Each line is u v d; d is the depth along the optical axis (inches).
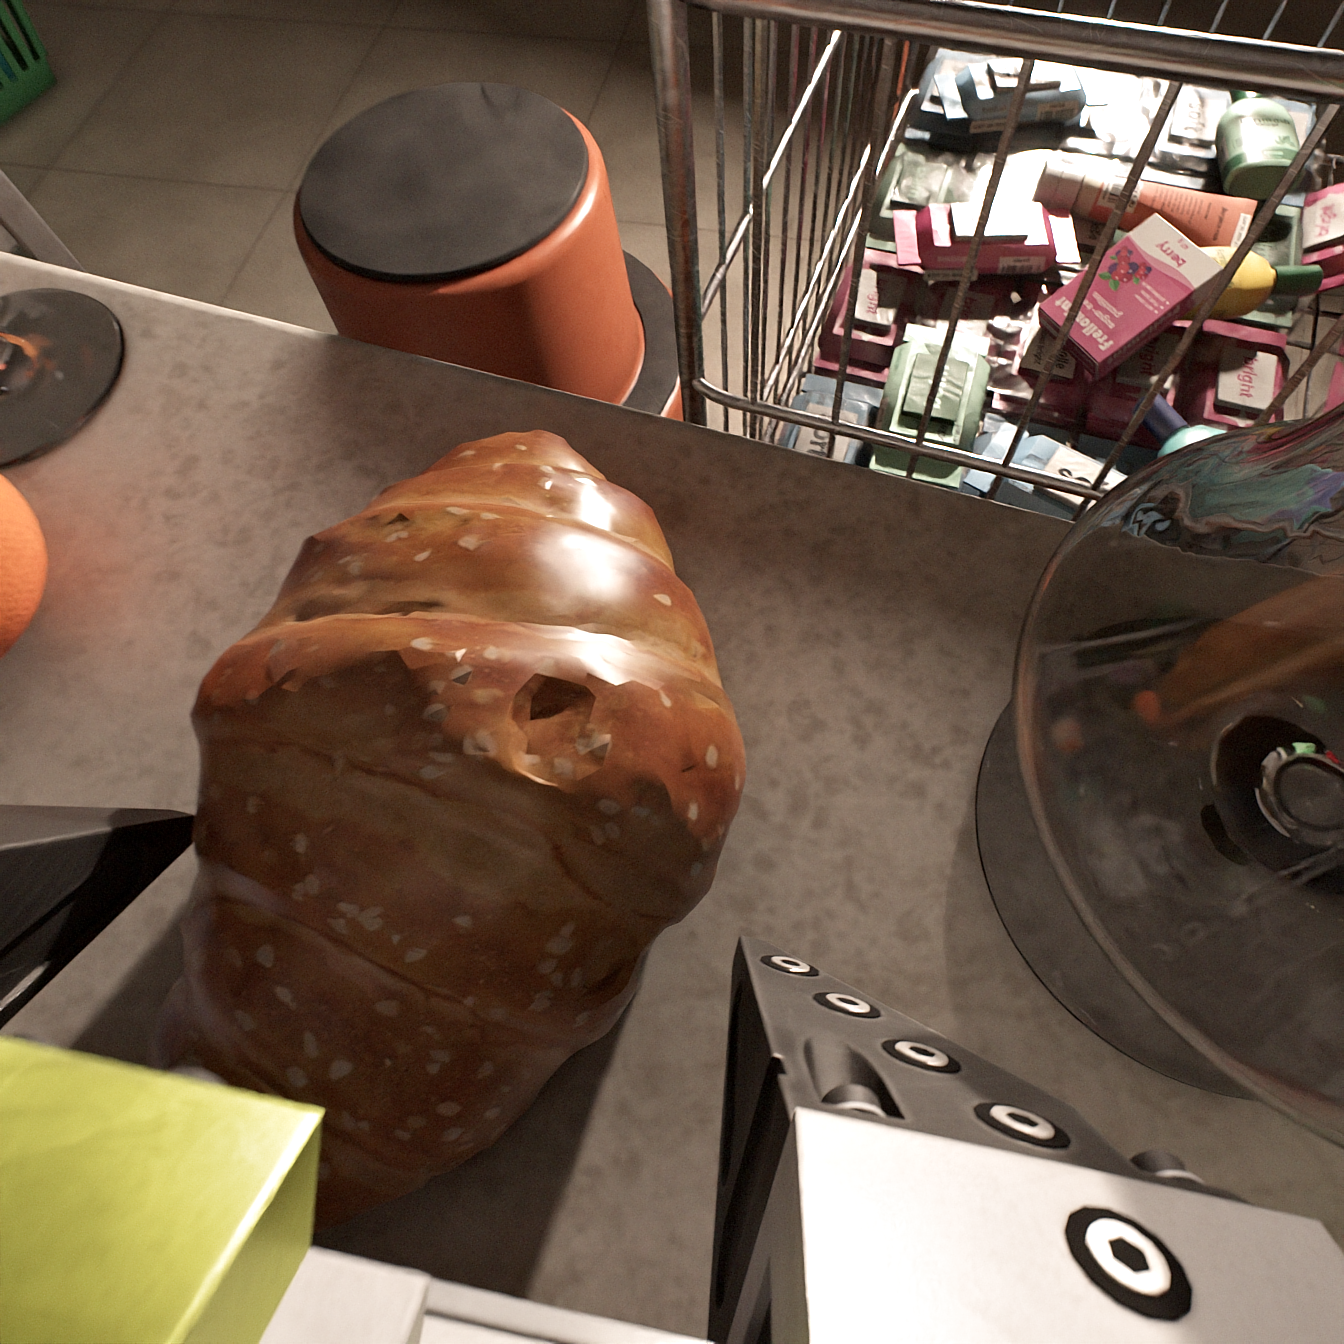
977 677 6.39
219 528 7.41
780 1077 3.09
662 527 7.12
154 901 6.09
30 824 4.31
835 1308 2.10
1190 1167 5.03
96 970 5.91
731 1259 3.41
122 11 65.25
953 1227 2.39
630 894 4.58
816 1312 2.08
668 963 5.70
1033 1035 5.37
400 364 8.06
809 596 6.76
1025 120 22.86
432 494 5.40
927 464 18.23
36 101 61.11
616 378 34.80
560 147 29.54
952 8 8.25
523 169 29.19
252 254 52.89
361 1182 4.48
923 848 5.90
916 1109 3.04
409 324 28.59
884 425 18.48
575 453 6.41
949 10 8.26
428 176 29.37
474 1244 5.10
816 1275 2.17
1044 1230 2.44
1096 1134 3.15
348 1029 4.26
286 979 4.31
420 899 4.17
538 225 27.96
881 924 5.71
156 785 6.46
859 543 6.93
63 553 7.41
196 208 55.08
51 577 7.32
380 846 4.19
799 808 6.07
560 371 31.92
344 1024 4.26
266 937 4.39
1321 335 44.94
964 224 20.46
